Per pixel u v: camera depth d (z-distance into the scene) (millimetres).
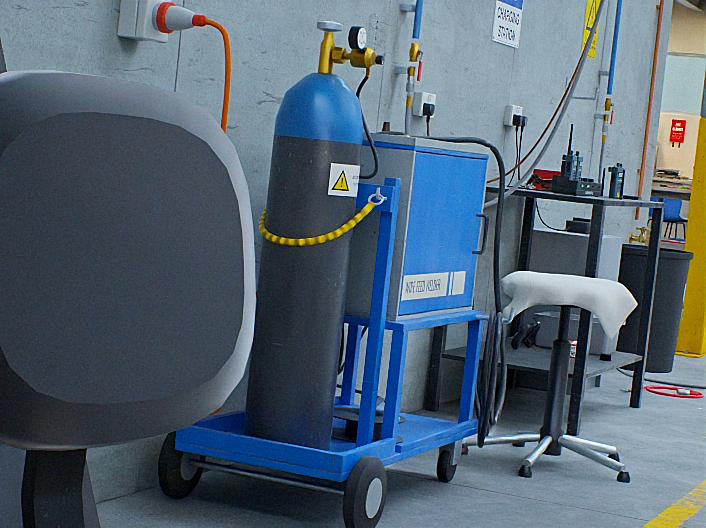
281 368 3651
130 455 3770
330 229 3640
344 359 4861
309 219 3625
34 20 3211
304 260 3631
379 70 4830
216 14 3882
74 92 1376
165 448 3728
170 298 1452
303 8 4309
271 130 4227
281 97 4256
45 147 1336
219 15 3896
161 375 1437
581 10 6686
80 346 1357
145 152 1434
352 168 3663
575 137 6836
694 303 8148
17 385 1301
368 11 4702
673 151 21004
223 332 1510
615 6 7162
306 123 3614
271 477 3703
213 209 1506
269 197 3688
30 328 1312
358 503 3538
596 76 7018
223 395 1522
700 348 8142
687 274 7346
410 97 4932
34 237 1321
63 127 1353
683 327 8173
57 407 1336
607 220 7493
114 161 1402
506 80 5916
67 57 3332
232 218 1528
